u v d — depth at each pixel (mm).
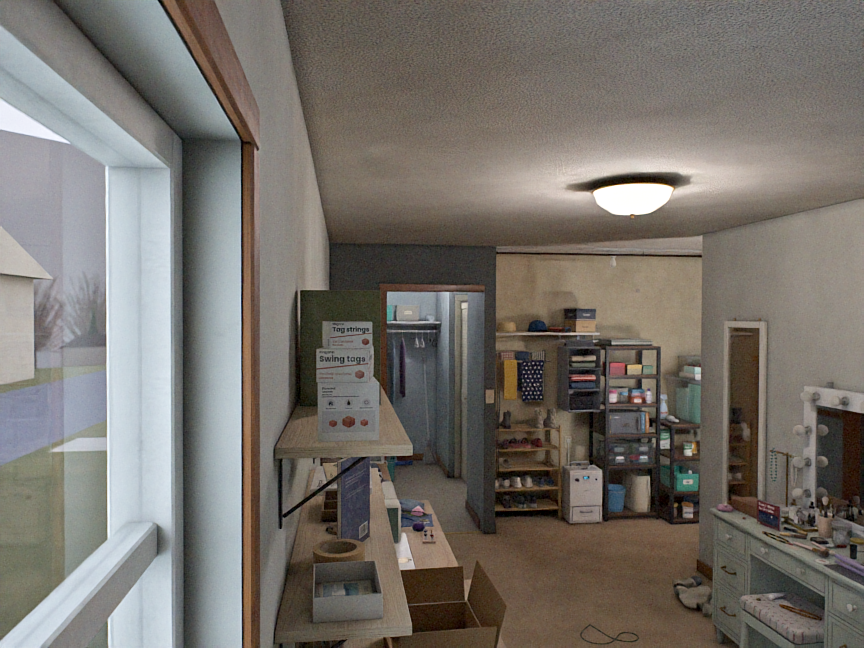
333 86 1691
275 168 1150
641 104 1826
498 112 1902
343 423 1172
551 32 1365
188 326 759
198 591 766
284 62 1320
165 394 714
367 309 1641
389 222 4144
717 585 3666
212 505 767
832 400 3223
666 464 6416
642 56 1489
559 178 2807
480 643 1678
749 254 4159
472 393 6000
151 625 717
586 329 5944
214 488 767
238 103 654
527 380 6023
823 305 3517
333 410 1169
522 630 3838
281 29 1256
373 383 1180
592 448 6240
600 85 1677
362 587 1291
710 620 3973
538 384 6047
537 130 2084
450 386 7437
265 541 1009
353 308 1636
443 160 2490
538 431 6239
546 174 2729
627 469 5903
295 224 1622
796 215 3728
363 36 1388
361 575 1334
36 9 396
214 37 533
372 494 1996
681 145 2261
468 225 4268
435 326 8372
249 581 774
